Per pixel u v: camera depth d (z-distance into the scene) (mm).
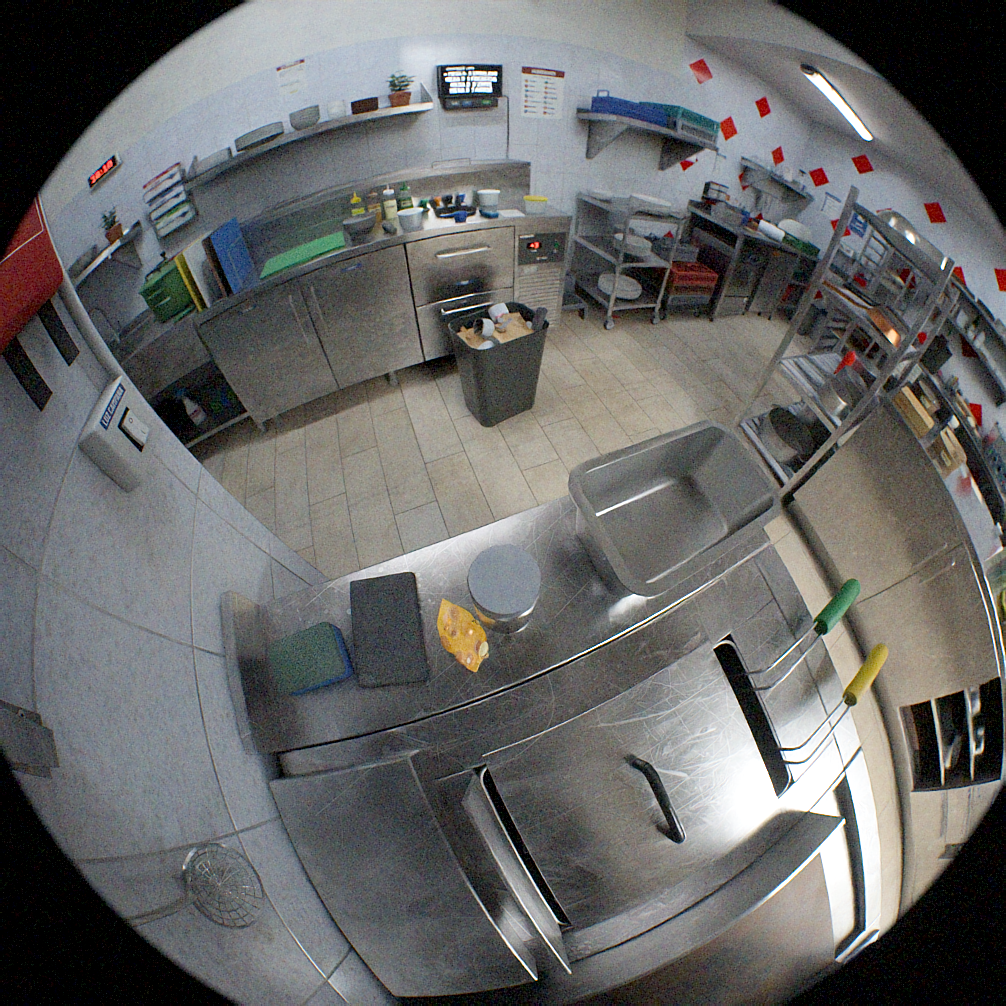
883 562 910
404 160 1247
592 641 379
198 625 272
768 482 373
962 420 921
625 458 386
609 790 288
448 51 683
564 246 1440
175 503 289
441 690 349
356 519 1460
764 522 344
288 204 1072
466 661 359
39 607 67
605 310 2367
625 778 294
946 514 565
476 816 211
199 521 334
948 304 472
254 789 223
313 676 319
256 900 107
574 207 1842
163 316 954
